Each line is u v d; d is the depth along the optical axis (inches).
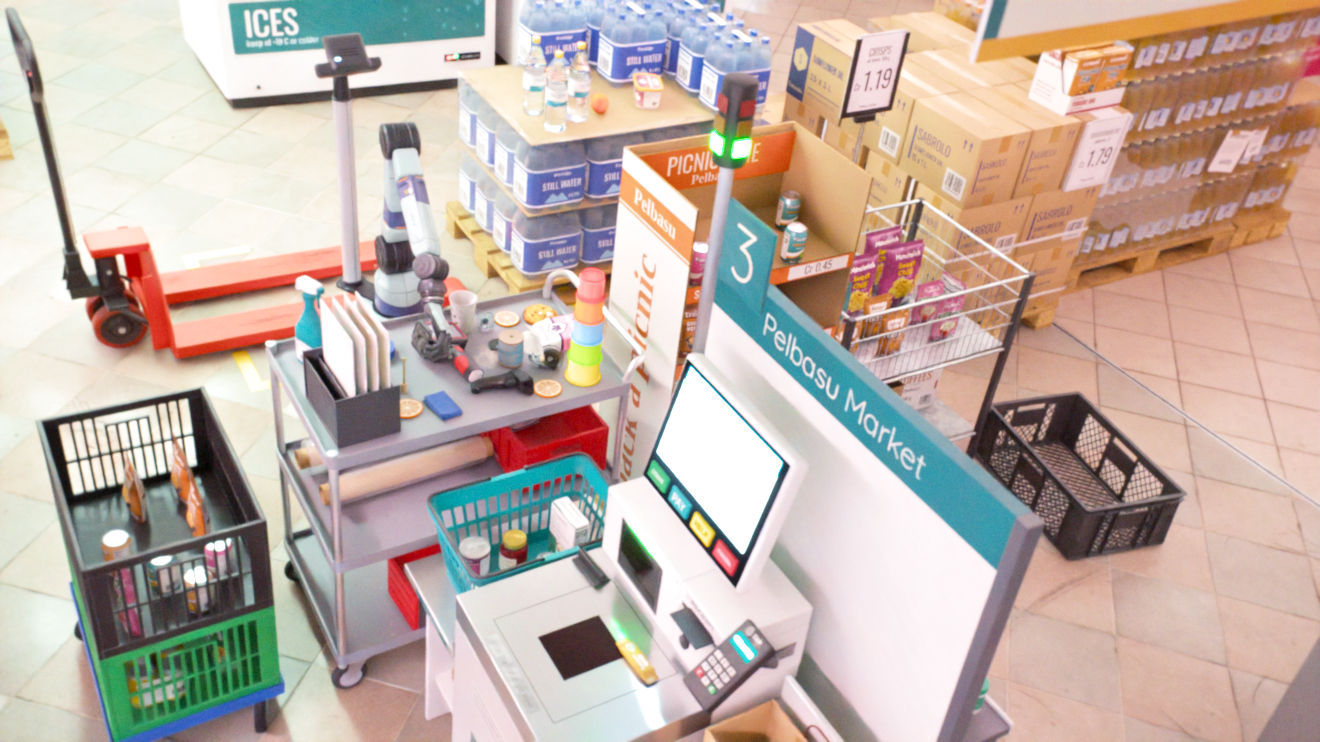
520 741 97.94
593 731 95.36
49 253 203.40
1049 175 194.65
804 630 99.73
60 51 265.62
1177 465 189.93
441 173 242.37
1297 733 133.39
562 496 124.55
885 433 90.02
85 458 130.16
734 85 87.11
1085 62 188.80
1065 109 191.42
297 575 143.95
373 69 132.38
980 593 85.05
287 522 145.37
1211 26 213.25
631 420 147.66
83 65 261.85
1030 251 203.71
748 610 97.39
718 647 92.17
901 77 199.05
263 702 131.32
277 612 146.31
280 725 133.77
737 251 92.99
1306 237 258.86
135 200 220.04
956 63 206.76
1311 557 176.01
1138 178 225.07
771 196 149.61
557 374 134.01
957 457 84.53
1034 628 157.92
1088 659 154.75
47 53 264.00
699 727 99.54
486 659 101.31
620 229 139.19
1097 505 179.77
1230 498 184.72
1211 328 224.92
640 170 132.10
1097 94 193.01
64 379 177.56
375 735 133.81
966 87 198.21
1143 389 206.21
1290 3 78.16
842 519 97.44
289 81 254.98
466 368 130.17
